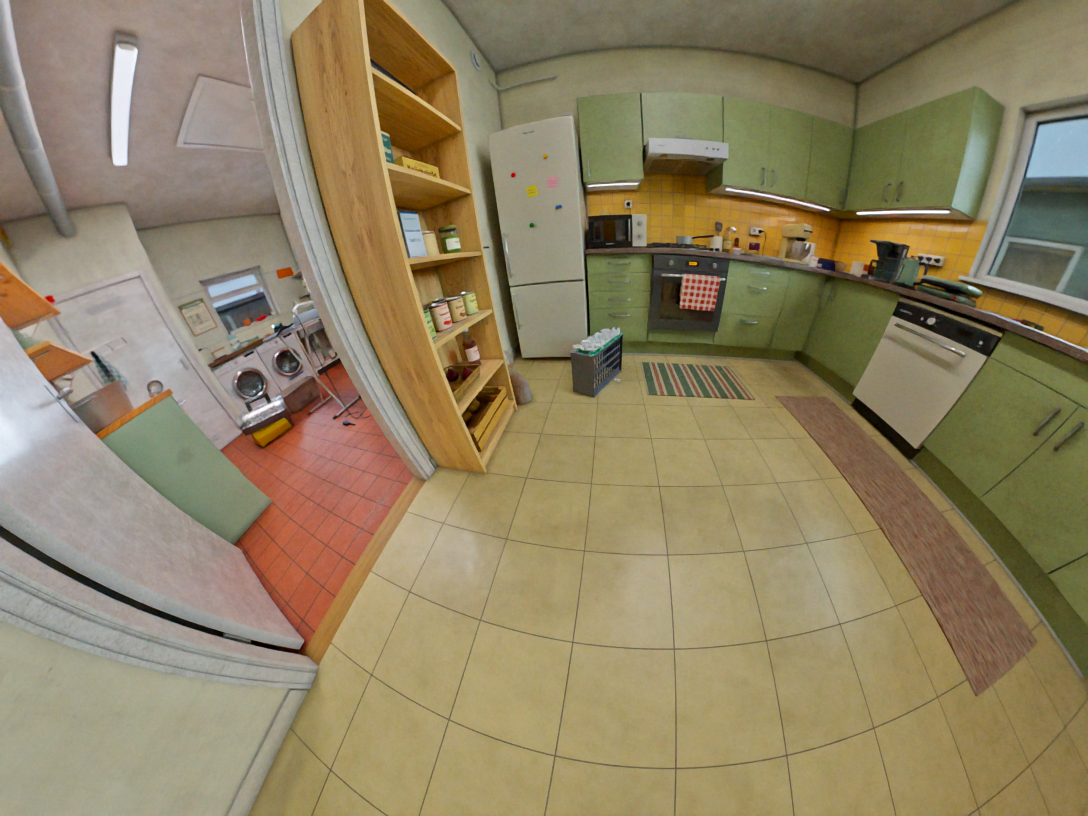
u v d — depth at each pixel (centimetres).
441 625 51.5
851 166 73.4
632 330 182.3
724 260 131.7
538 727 29.9
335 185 38.3
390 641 44.8
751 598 48.1
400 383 79.8
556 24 63.1
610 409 138.2
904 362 65.1
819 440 91.7
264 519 74.1
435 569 67.2
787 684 26.0
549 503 90.0
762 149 93.8
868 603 31.3
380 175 37.6
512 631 51.3
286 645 31.0
